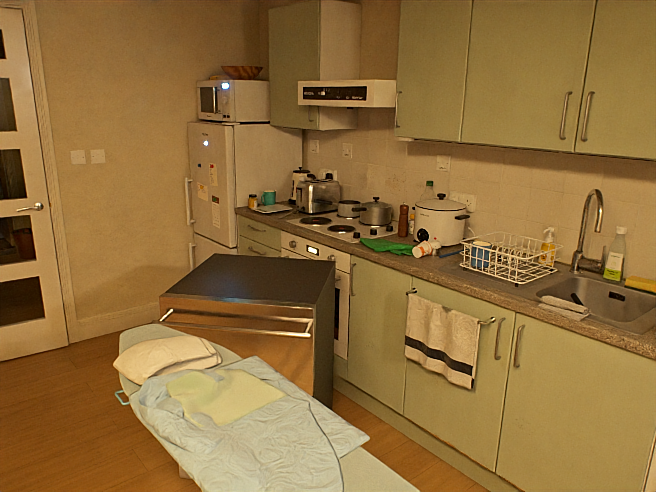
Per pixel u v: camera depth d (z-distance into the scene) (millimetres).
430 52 2294
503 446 2032
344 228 2800
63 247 3287
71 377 3042
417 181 2883
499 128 2097
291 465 1094
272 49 3200
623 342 1588
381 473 1087
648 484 1642
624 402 1637
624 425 1650
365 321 2553
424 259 2321
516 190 2426
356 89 2488
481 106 2143
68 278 3350
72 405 2769
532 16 1915
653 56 1639
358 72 3091
